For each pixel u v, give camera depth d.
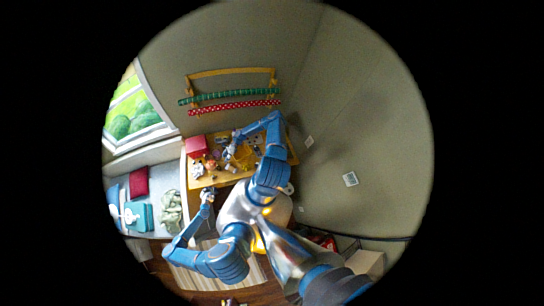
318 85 0.606
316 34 0.413
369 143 0.402
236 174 0.905
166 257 0.221
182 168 0.834
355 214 0.518
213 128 1.008
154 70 0.324
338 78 0.452
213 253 0.223
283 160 0.389
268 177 0.338
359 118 0.422
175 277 0.678
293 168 1.247
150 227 0.617
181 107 0.663
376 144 0.367
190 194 0.848
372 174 0.407
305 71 0.665
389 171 0.317
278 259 0.069
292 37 0.446
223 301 0.618
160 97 0.501
